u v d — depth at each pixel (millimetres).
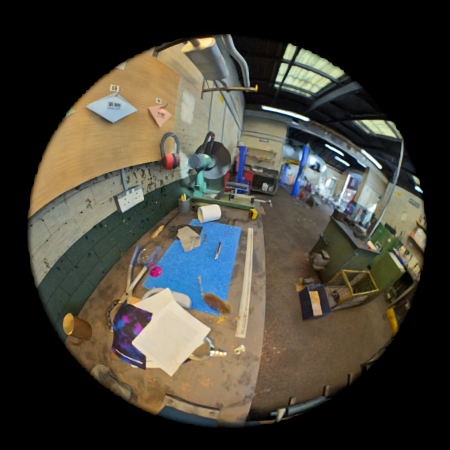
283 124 2832
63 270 109
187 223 708
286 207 3619
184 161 811
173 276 398
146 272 390
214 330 263
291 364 491
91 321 136
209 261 483
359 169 4093
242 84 1354
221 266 467
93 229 257
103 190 272
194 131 766
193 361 172
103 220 303
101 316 176
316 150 4391
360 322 570
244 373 150
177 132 581
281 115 2612
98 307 195
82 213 198
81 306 148
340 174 6353
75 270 164
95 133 113
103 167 207
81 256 200
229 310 254
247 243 605
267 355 621
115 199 334
